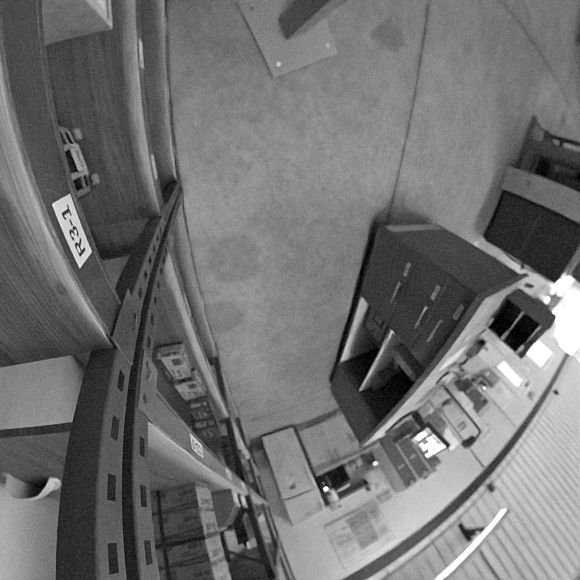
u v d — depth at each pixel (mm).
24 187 89
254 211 1202
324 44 772
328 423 3537
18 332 133
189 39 603
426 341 1227
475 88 1140
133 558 93
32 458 183
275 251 1411
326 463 2994
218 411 1147
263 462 3405
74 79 247
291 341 2034
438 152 1395
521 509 2339
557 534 1745
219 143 924
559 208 1416
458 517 2507
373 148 1219
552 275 1636
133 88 312
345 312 2088
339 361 2435
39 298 131
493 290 909
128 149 378
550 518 2016
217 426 1008
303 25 587
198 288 1195
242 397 2330
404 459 3109
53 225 116
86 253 161
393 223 1653
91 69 252
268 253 1400
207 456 433
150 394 241
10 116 64
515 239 1964
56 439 180
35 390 399
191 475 407
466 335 1062
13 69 54
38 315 137
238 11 589
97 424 131
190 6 517
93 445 118
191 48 629
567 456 2863
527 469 2909
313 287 1730
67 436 184
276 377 2324
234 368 1961
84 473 101
